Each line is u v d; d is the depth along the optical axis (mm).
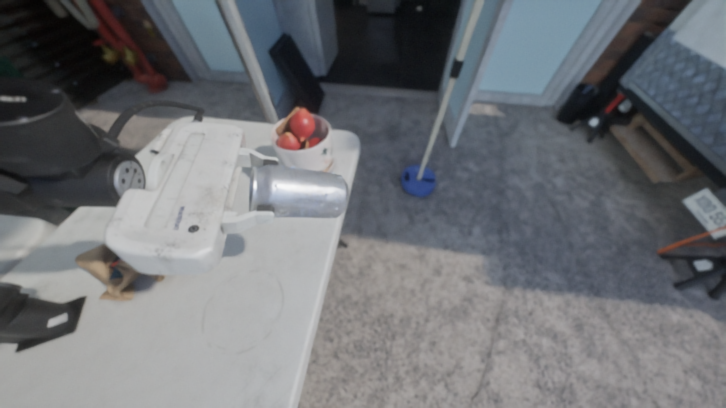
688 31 1356
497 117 2199
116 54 2058
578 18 1768
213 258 201
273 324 471
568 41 1893
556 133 2067
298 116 608
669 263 1345
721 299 1228
